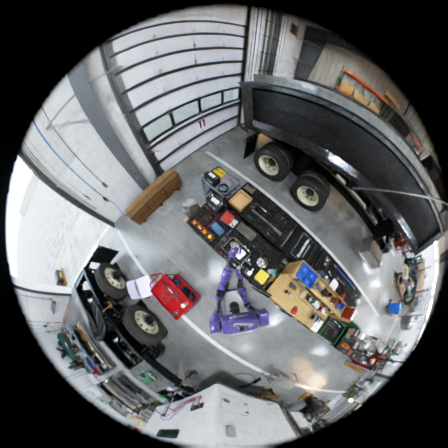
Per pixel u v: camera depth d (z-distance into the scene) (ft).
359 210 9.040
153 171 11.796
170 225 11.554
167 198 12.350
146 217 11.343
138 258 10.562
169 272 10.354
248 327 4.735
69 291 8.074
